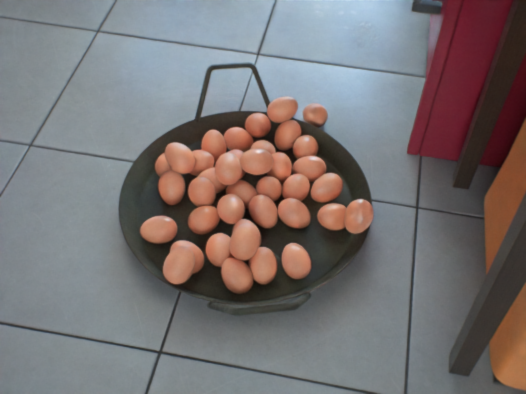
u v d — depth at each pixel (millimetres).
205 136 1126
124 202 1061
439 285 1006
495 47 981
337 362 922
